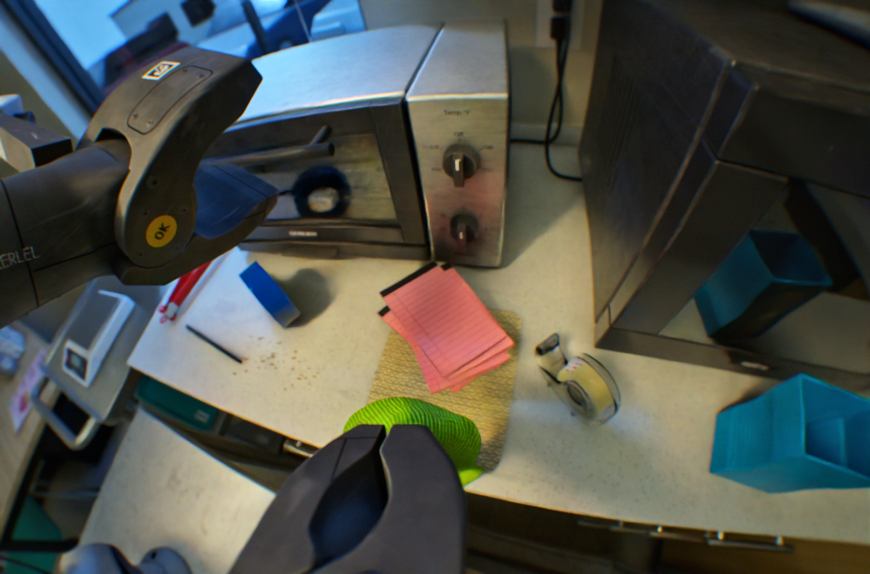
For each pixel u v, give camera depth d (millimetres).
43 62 663
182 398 881
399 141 266
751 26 106
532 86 451
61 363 636
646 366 294
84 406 532
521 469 283
